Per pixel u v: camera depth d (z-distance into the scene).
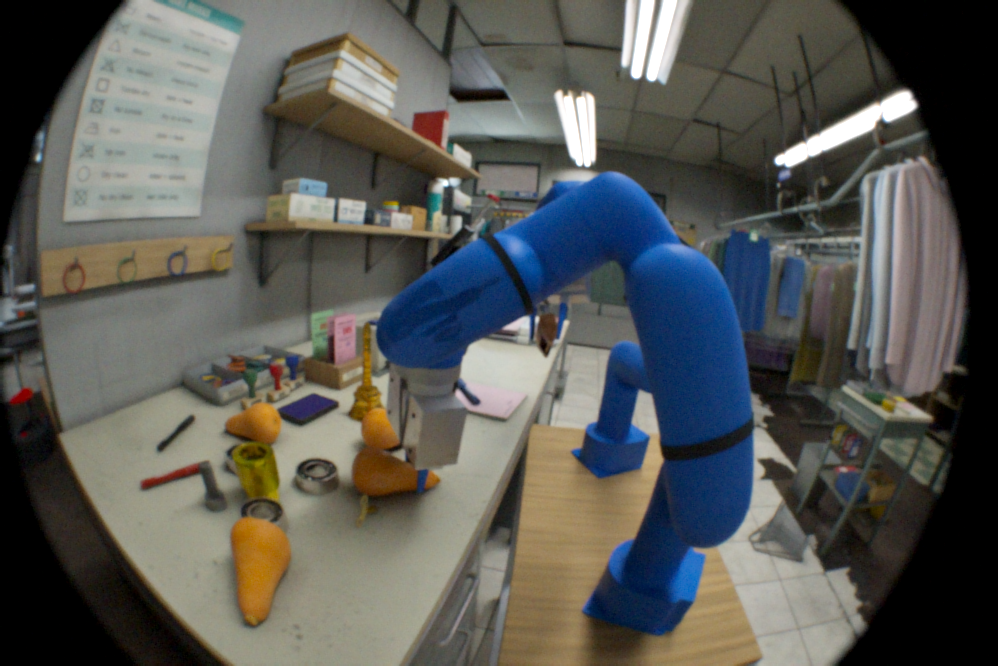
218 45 0.511
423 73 1.533
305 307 1.129
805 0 0.687
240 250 0.822
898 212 0.497
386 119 0.956
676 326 0.228
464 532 0.415
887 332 0.608
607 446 0.761
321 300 1.207
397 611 0.278
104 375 0.444
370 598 0.288
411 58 1.391
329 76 0.708
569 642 0.340
